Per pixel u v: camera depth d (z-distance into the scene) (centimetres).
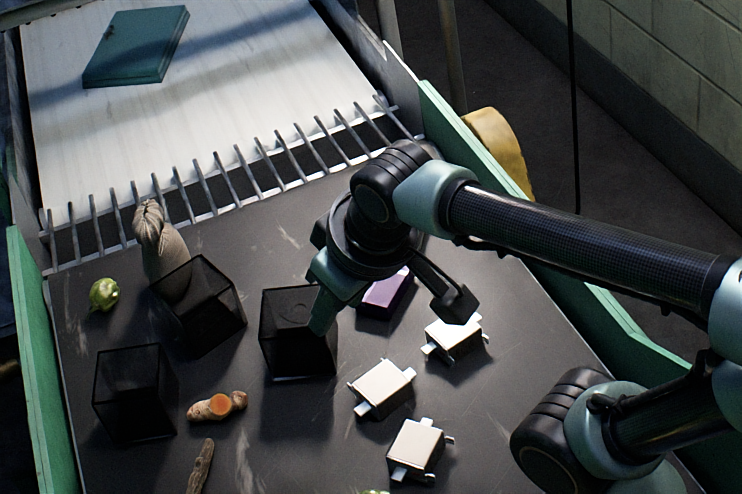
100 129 162.4
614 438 56.7
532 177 269.5
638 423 54.6
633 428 55.0
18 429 169.3
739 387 45.2
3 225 182.0
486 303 112.4
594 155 273.7
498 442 95.3
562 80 307.5
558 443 59.1
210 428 101.3
